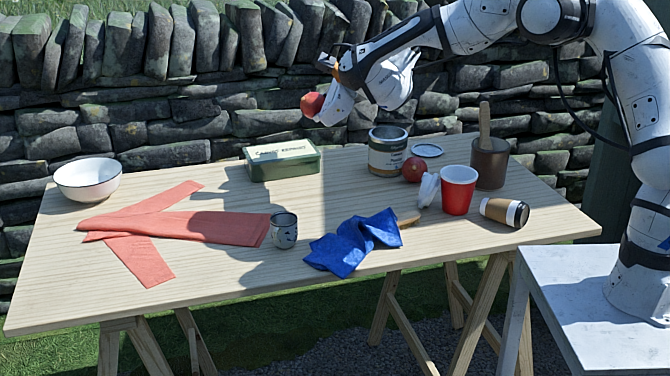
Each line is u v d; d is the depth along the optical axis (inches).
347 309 92.88
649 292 44.22
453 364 63.76
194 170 67.56
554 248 53.46
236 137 93.72
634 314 45.29
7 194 86.42
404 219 55.96
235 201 61.26
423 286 97.91
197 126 90.87
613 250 53.15
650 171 38.56
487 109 62.51
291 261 51.90
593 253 52.75
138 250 53.29
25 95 83.36
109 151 88.71
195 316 91.54
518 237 55.14
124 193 62.84
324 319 90.23
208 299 48.07
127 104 87.56
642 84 39.95
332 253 51.77
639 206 43.28
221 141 92.96
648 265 43.65
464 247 53.72
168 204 60.56
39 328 45.08
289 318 91.07
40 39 79.94
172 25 83.54
